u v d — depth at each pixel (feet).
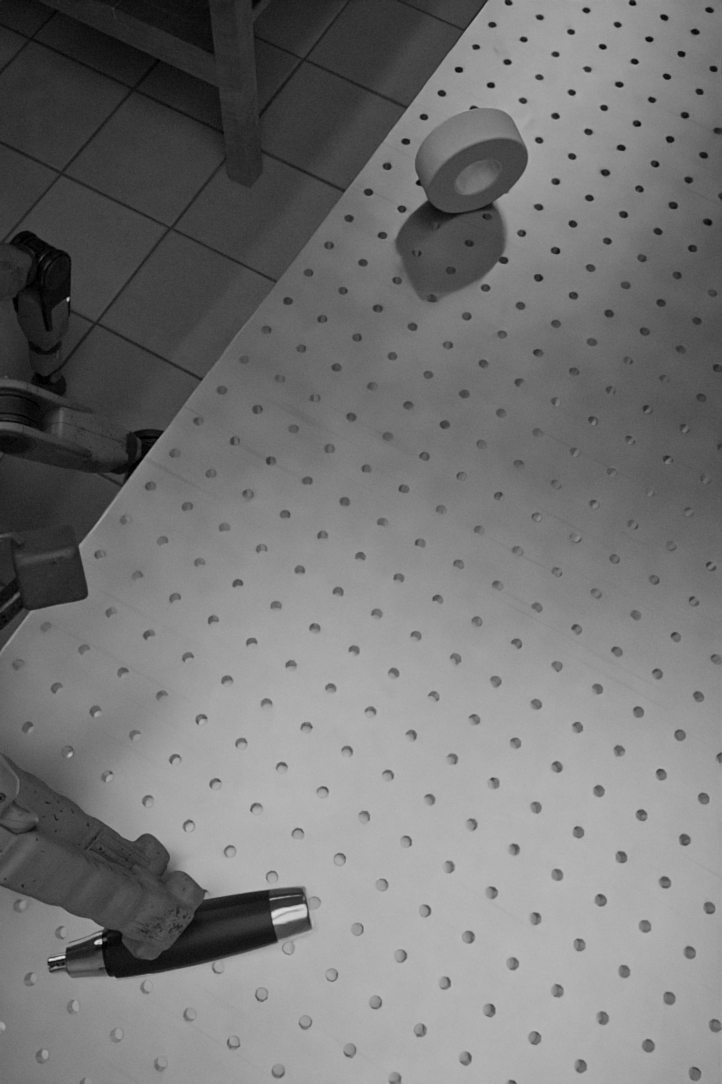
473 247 2.250
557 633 1.954
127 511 1.996
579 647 1.947
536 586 1.985
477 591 1.975
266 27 5.726
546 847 1.816
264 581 1.960
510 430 2.099
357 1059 1.684
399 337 2.162
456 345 2.162
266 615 1.937
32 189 5.271
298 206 5.320
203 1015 1.695
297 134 5.481
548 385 2.140
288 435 2.070
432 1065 1.687
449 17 5.821
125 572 1.952
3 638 4.455
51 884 1.292
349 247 2.234
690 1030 1.725
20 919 1.732
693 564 2.018
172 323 5.040
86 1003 1.692
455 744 1.871
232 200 5.313
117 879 1.378
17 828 1.250
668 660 1.947
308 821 1.811
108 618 1.920
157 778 1.823
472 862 1.801
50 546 1.255
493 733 1.882
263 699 1.882
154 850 1.620
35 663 1.883
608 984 1.743
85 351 4.962
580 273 2.241
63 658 1.889
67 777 1.816
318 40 5.720
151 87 5.540
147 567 1.958
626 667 1.938
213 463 2.040
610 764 1.873
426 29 5.781
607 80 2.435
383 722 1.878
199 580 1.954
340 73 5.642
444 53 5.728
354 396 2.108
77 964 1.648
